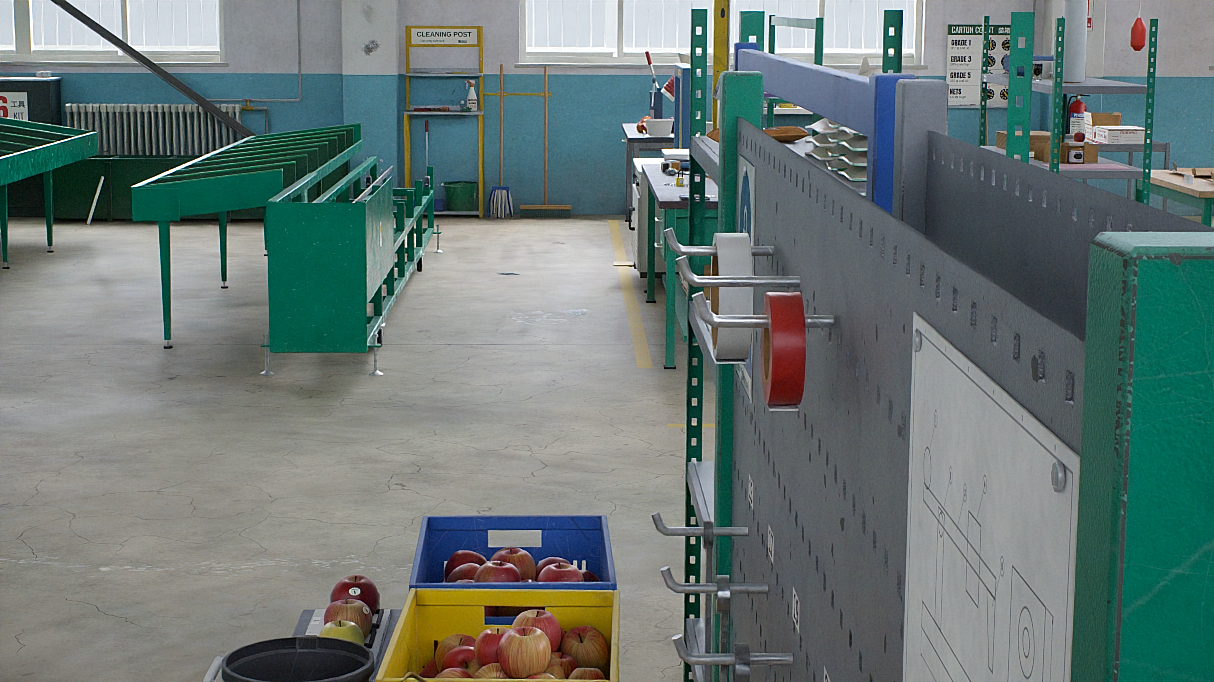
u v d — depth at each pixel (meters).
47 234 14.826
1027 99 3.479
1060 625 0.642
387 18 17.085
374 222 10.250
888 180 1.822
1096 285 0.551
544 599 3.476
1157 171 12.833
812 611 1.295
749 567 1.735
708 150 4.393
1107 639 0.541
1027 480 0.687
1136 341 0.526
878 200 1.825
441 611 3.483
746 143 1.769
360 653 3.174
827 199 1.224
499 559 3.759
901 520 0.954
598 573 4.002
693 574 5.052
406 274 12.447
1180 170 12.799
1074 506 0.624
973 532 0.778
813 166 1.293
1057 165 10.101
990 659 0.747
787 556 1.440
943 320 0.849
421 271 13.866
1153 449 0.530
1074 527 0.624
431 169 14.939
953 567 0.818
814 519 1.285
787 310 1.155
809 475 1.311
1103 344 0.544
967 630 0.789
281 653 3.200
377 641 3.800
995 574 0.738
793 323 1.150
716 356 1.504
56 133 15.496
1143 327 0.525
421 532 3.853
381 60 17.141
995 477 0.738
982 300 0.770
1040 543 0.669
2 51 17.463
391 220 11.257
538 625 3.334
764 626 1.604
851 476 1.120
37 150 14.246
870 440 1.051
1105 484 0.542
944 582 0.837
